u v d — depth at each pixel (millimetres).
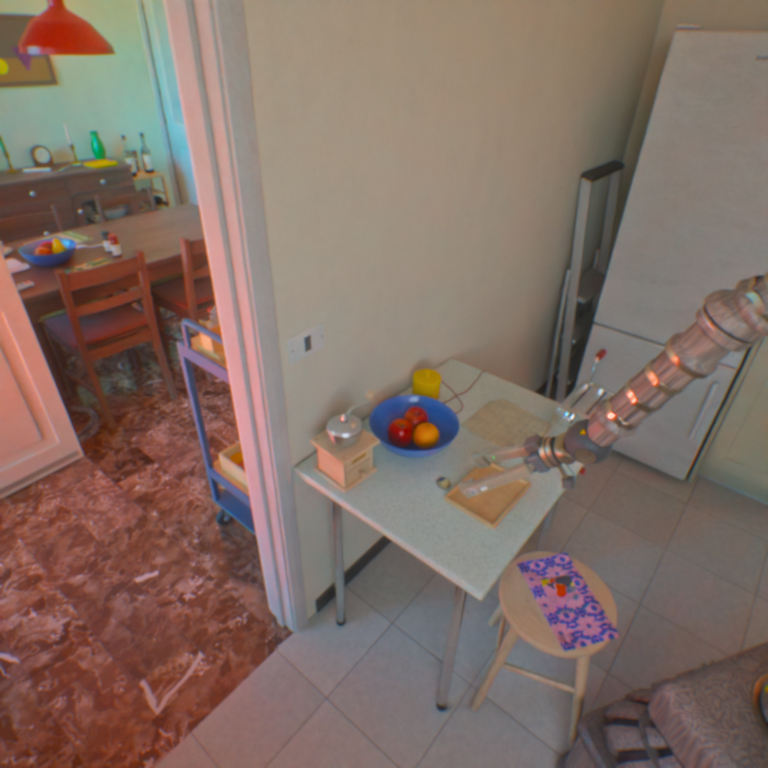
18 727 1553
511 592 1468
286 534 1531
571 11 1685
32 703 1609
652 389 915
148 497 2316
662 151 1934
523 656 1774
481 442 1539
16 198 3566
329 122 1091
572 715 1500
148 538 2133
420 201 1441
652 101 2448
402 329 1620
